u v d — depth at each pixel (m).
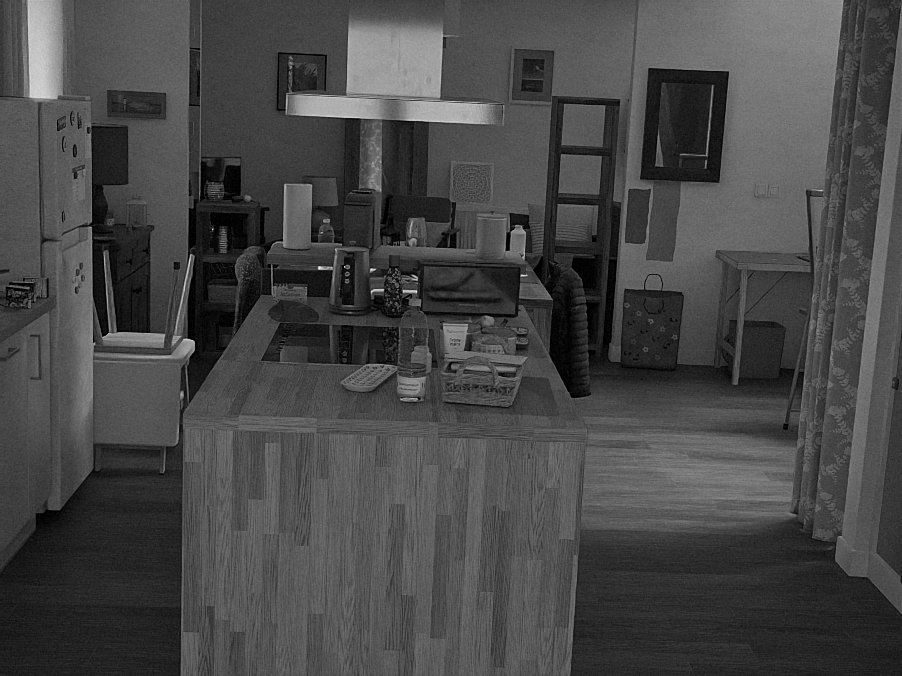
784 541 5.260
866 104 4.897
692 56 8.198
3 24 5.308
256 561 3.371
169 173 7.631
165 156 7.612
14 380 4.428
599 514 5.479
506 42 11.078
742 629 4.378
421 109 3.596
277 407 3.388
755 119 8.286
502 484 3.352
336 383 3.682
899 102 4.636
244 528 3.353
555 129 8.411
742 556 5.066
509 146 11.248
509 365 3.640
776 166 8.348
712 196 8.372
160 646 4.041
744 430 6.960
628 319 8.294
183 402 6.067
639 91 8.229
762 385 8.058
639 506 5.609
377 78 3.894
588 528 5.299
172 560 4.746
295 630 3.411
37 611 4.258
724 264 8.373
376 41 3.873
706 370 8.414
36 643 4.026
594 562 4.924
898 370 4.728
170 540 4.945
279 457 3.320
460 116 3.603
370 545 3.373
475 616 3.420
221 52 11.019
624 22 11.077
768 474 6.175
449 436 3.323
